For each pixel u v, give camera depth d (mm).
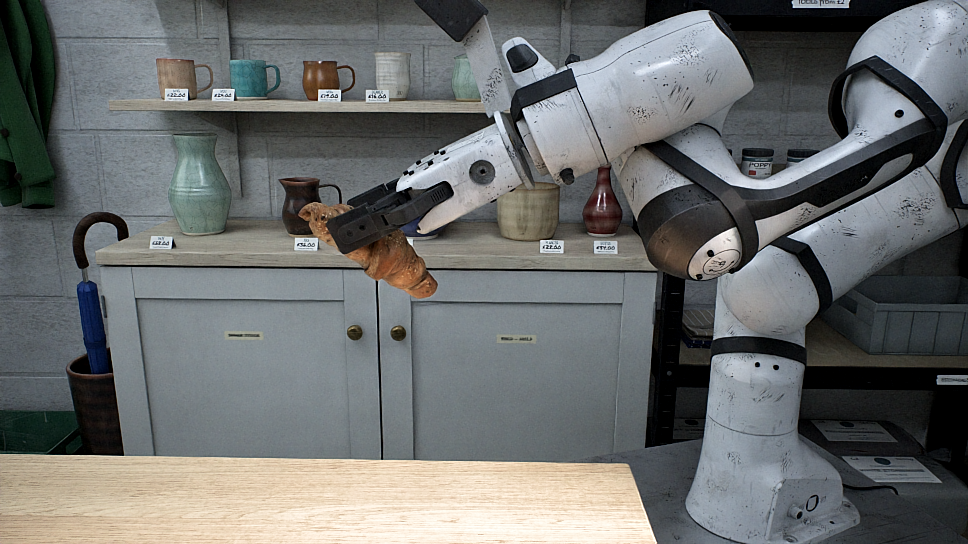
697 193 567
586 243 1638
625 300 1543
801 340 895
